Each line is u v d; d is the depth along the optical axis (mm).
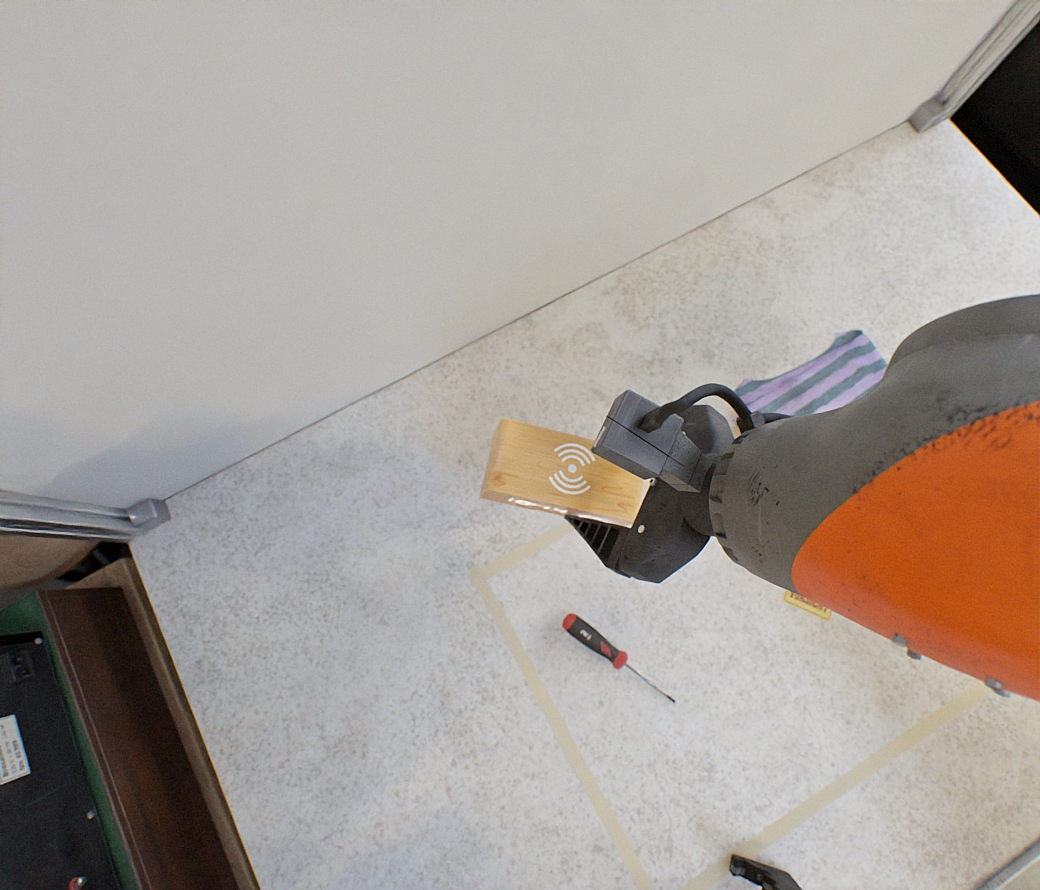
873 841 543
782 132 609
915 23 550
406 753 561
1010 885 523
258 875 533
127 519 600
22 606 591
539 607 599
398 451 643
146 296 357
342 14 267
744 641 591
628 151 491
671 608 599
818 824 547
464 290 558
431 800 550
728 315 690
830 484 218
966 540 167
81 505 536
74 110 245
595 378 667
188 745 674
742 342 681
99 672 616
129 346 389
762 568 270
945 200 735
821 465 226
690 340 681
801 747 564
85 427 442
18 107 234
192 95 265
